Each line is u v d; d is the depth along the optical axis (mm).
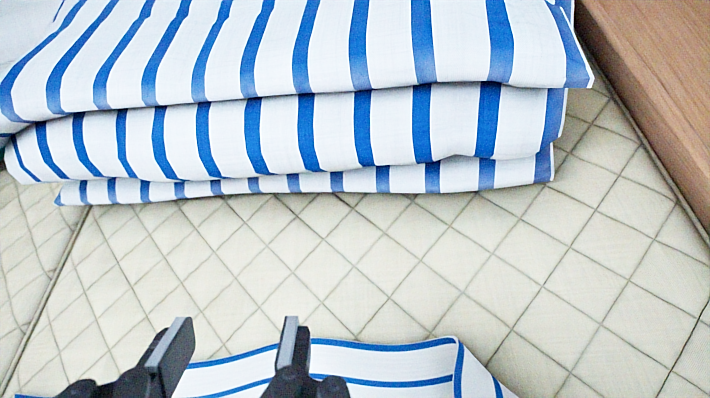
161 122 388
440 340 340
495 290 361
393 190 410
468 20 290
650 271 338
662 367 300
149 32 410
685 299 319
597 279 344
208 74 358
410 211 432
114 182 509
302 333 200
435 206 427
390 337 362
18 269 544
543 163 375
